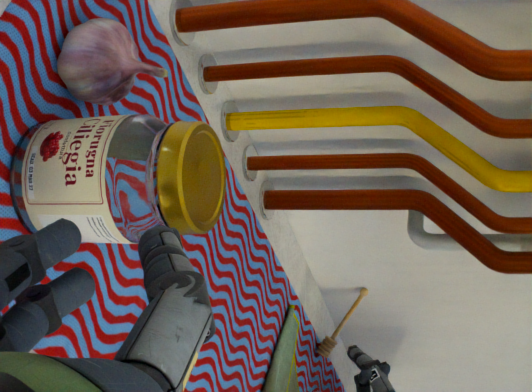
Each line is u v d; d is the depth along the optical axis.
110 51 0.401
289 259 0.858
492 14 0.543
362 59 0.574
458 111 0.521
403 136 0.692
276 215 0.812
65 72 0.398
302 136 0.722
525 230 0.590
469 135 0.671
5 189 0.369
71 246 0.279
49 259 0.270
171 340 0.206
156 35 0.535
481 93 0.620
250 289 0.728
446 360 1.126
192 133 0.352
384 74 0.626
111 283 0.474
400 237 0.844
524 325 0.977
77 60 0.394
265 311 0.771
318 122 0.640
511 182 0.542
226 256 0.668
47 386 0.160
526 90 0.605
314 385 0.962
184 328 0.214
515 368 1.111
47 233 0.273
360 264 0.914
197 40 0.609
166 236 0.279
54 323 0.275
